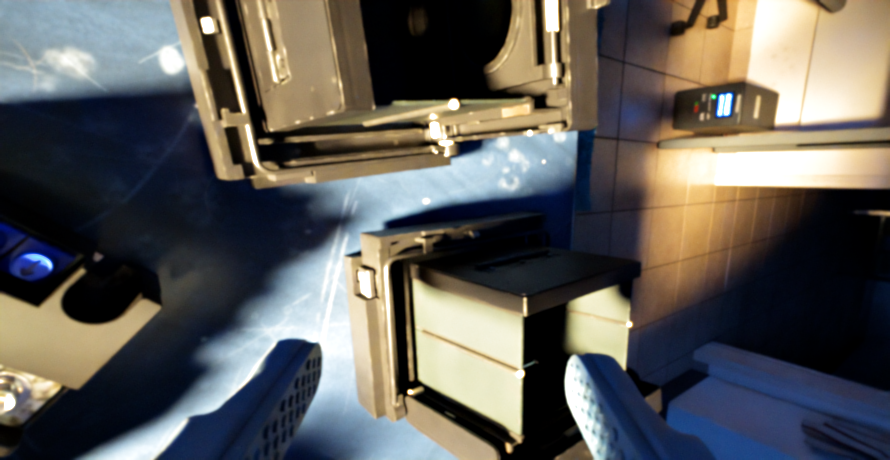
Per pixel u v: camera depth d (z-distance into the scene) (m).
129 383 0.139
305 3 0.086
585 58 0.112
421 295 0.175
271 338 0.165
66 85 0.120
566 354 0.199
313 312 0.174
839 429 1.674
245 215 0.153
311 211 0.167
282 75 0.108
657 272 1.934
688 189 1.992
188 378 0.150
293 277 0.167
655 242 1.879
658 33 1.639
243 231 0.153
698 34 1.825
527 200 0.241
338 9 0.080
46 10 0.115
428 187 0.199
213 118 0.120
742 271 2.592
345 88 0.083
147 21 0.128
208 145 0.136
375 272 0.171
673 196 1.914
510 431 0.143
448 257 0.185
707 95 1.675
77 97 0.122
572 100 0.113
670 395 2.054
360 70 0.085
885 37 1.587
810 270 3.545
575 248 1.529
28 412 0.100
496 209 0.228
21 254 0.096
